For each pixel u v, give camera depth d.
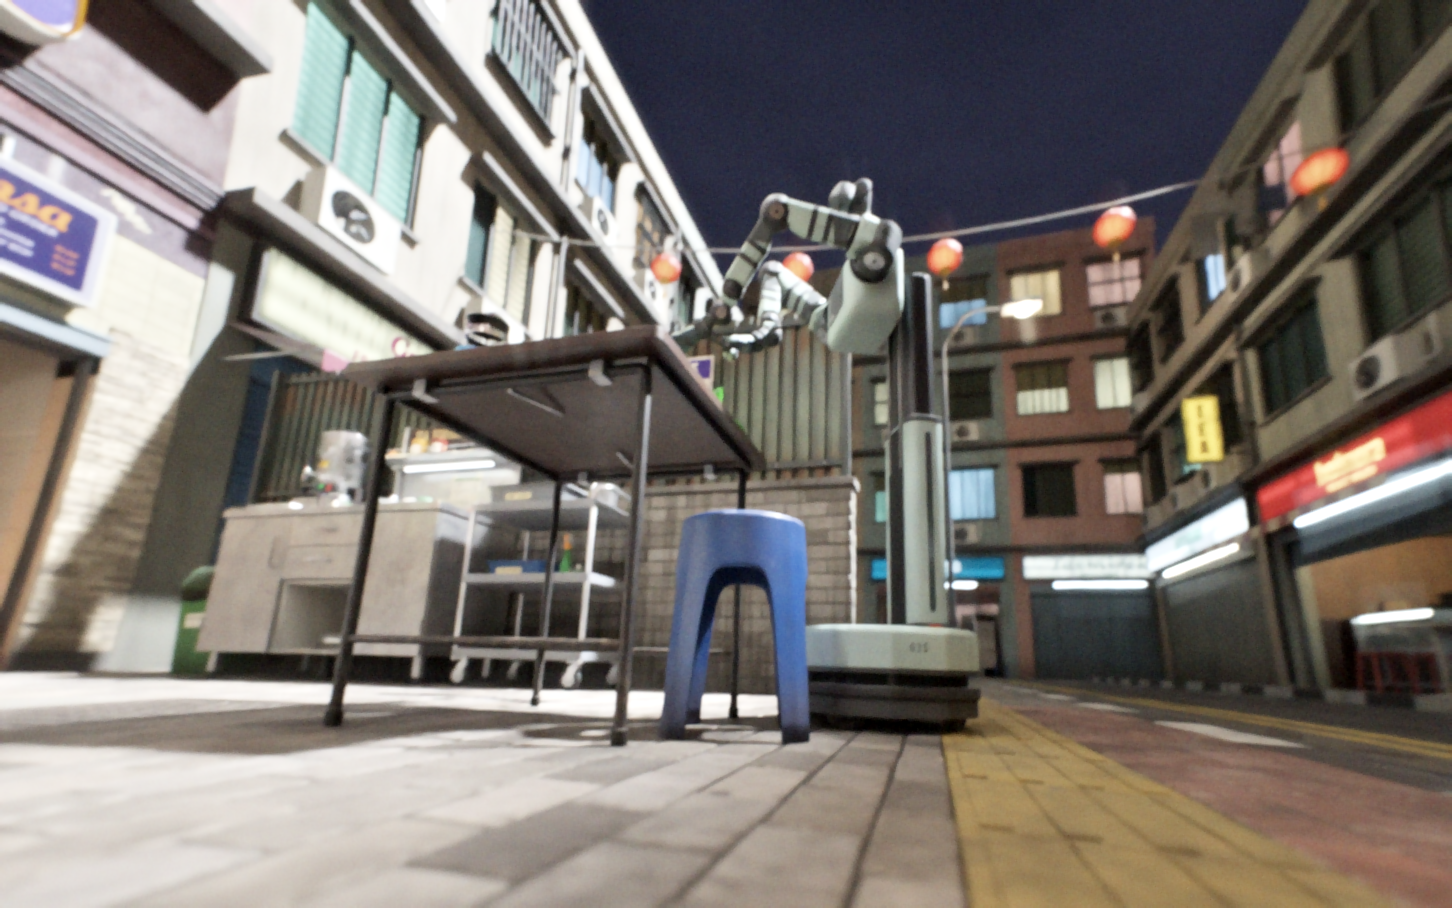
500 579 2.870
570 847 0.480
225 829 0.535
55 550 3.969
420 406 1.456
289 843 0.488
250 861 0.455
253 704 1.701
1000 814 0.639
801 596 1.267
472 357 1.226
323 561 3.145
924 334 1.792
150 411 4.410
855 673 1.469
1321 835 0.645
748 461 1.776
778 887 0.410
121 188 4.372
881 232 1.633
